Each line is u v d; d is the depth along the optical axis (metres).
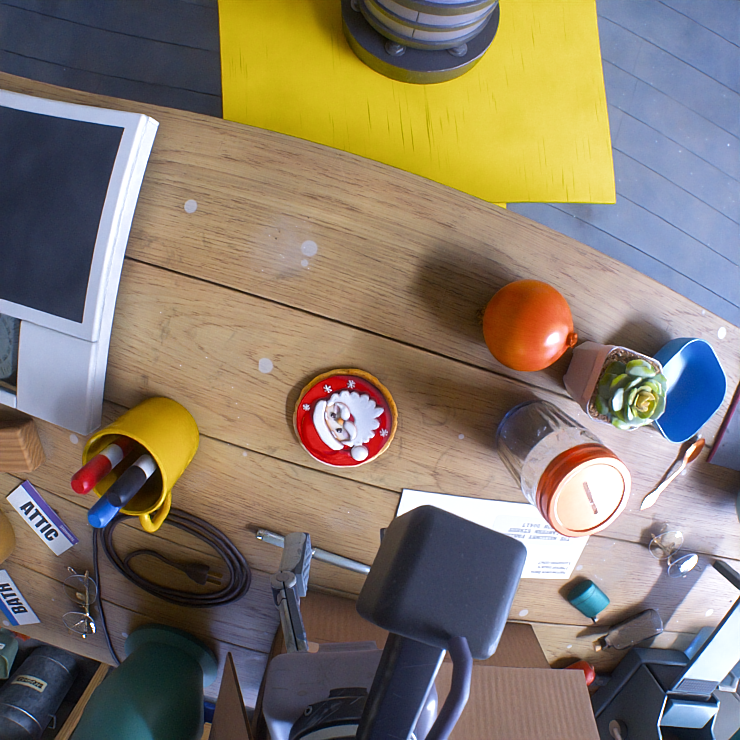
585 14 0.480
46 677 1.430
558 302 0.332
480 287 0.393
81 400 0.357
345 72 0.499
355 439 0.408
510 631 0.479
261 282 0.385
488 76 0.504
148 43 1.009
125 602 0.475
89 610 0.480
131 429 0.322
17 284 0.326
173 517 0.437
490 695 0.336
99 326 0.347
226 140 0.352
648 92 1.084
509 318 0.334
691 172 1.148
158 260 0.376
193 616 0.480
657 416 0.323
